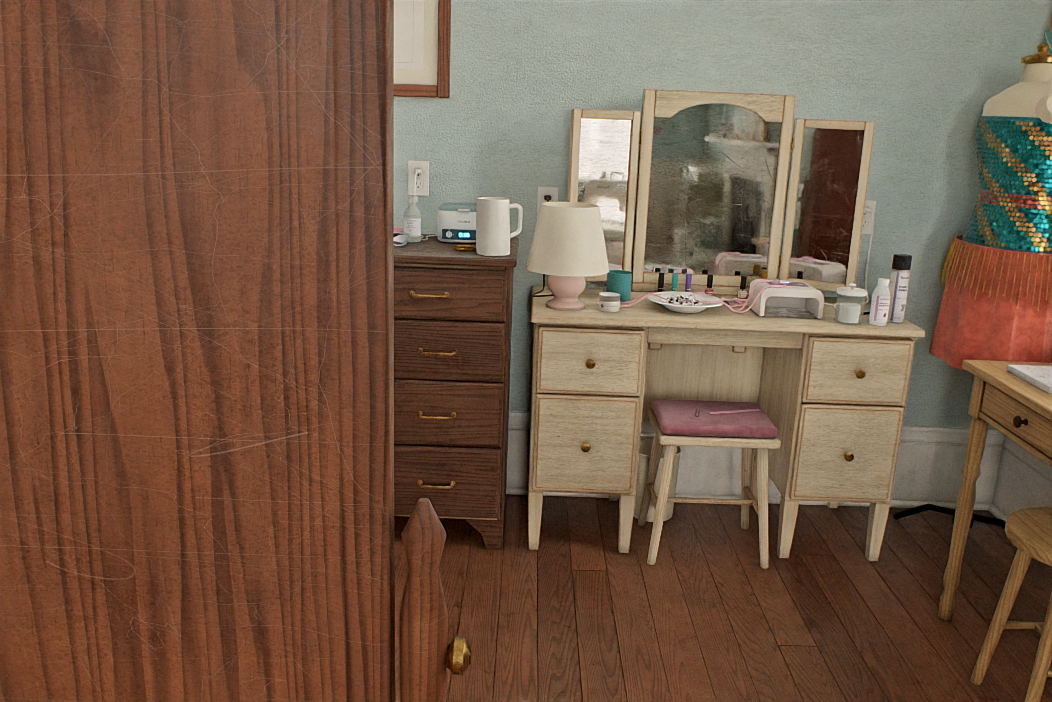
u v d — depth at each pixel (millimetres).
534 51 2857
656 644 2322
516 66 2870
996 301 2515
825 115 2899
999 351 2526
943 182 2951
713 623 2428
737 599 2556
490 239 2553
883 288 2583
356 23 602
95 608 722
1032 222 2478
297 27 605
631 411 2659
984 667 2165
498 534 2788
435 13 2818
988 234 2571
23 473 692
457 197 2980
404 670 731
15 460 689
